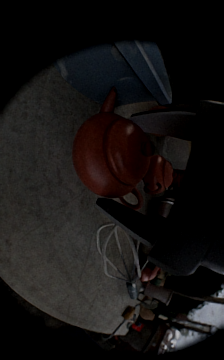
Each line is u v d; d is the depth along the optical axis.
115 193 0.083
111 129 0.054
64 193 0.079
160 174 0.174
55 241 0.071
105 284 0.134
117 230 0.154
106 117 0.057
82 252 0.098
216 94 0.339
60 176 0.073
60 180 0.074
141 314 0.452
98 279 0.120
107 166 0.063
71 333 0.386
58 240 0.074
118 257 0.163
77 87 0.052
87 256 0.104
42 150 0.054
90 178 0.064
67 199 0.082
